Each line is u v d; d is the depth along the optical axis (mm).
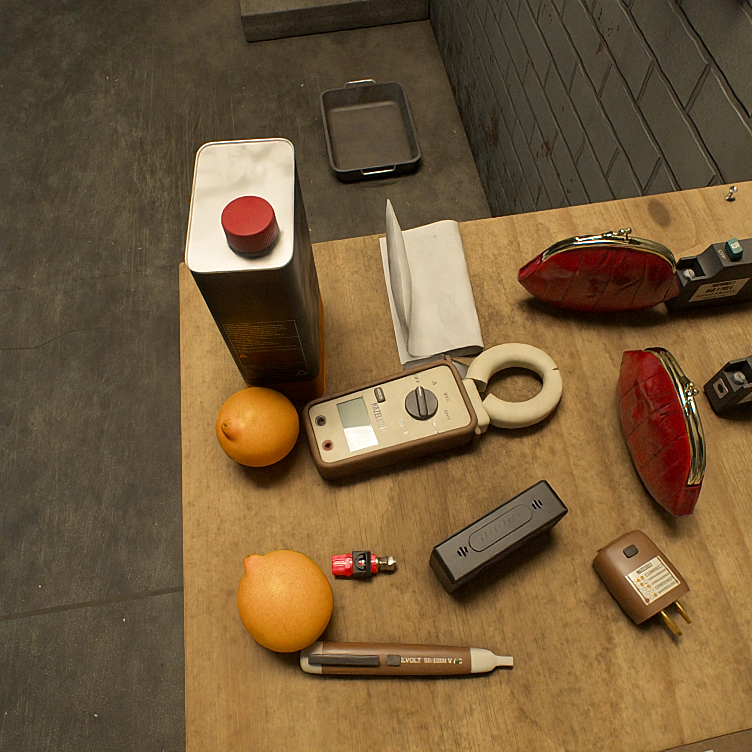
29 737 1196
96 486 1423
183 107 1998
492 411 496
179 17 2214
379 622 451
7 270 1717
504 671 434
